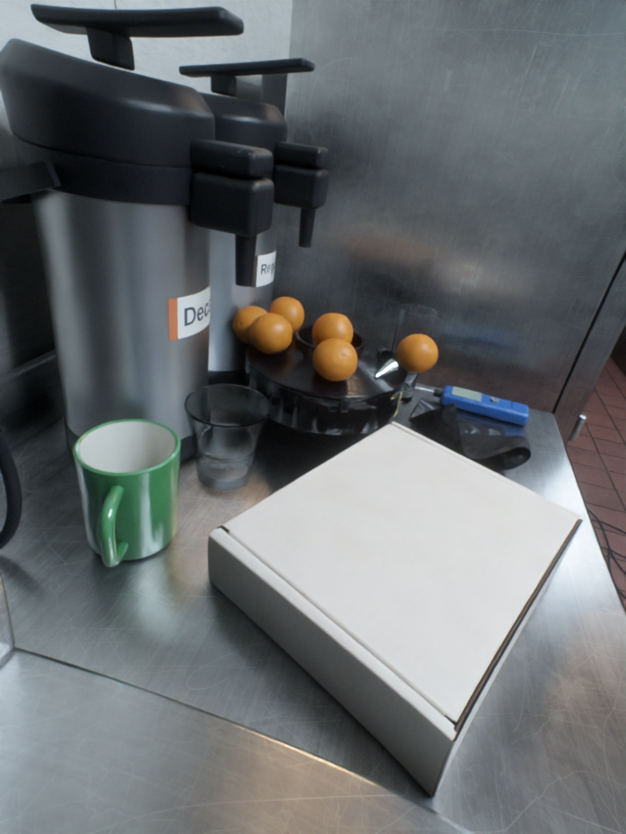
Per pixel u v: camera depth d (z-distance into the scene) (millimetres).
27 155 395
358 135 768
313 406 565
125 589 404
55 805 268
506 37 680
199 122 408
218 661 361
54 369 570
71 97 362
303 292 903
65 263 426
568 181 726
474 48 691
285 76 805
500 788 321
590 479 2287
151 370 476
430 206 785
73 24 402
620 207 725
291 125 787
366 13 706
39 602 386
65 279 434
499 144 727
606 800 332
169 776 277
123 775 276
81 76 362
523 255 782
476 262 803
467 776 323
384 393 580
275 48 1023
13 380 517
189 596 405
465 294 830
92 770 277
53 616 377
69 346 468
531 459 653
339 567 375
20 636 363
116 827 262
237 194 409
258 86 982
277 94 819
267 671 359
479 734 343
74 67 363
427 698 299
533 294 803
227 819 266
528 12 668
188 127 399
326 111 766
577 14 661
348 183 802
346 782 284
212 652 366
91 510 402
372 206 807
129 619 381
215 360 683
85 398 489
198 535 463
